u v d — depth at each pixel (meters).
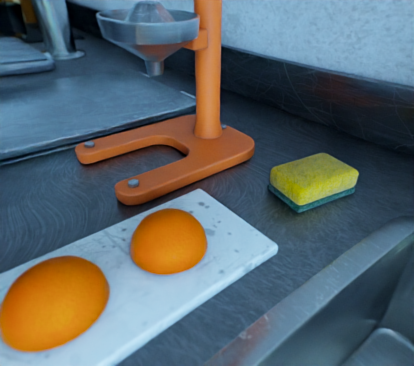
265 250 0.321
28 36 1.149
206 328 0.266
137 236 0.302
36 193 0.419
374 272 0.339
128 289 0.282
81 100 0.645
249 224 0.371
